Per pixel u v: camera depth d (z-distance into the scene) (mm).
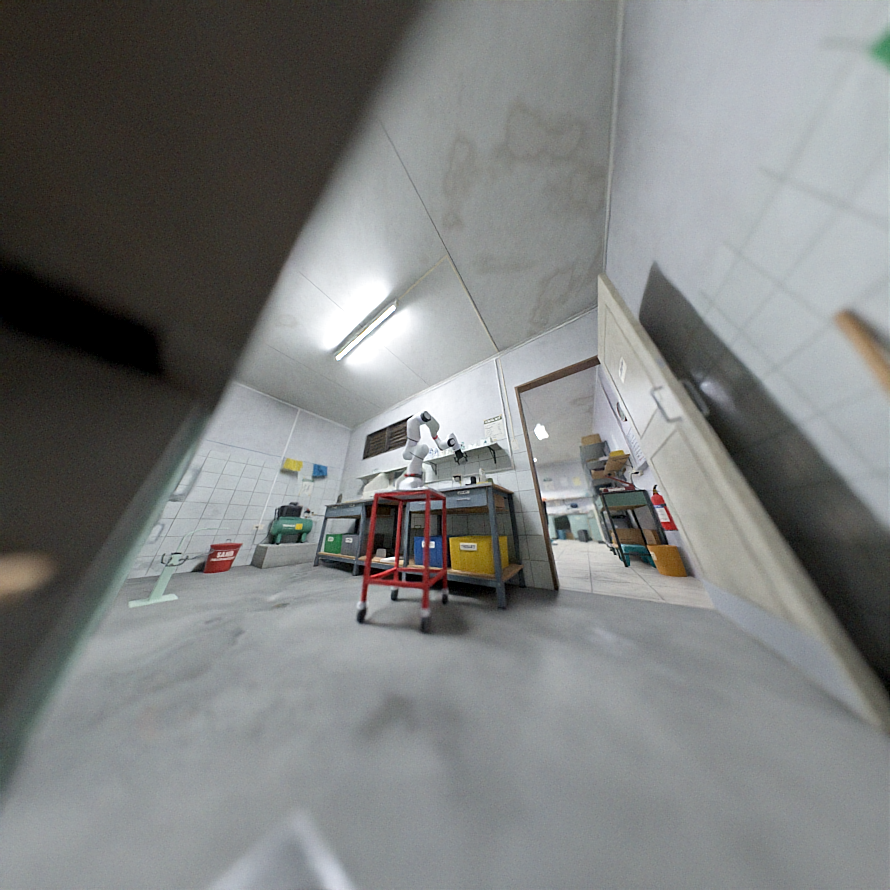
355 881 267
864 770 372
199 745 438
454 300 1977
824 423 585
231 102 131
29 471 267
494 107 1046
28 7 104
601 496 2503
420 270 1735
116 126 137
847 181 430
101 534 298
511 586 1583
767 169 548
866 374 482
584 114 1067
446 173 1248
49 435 283
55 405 292
